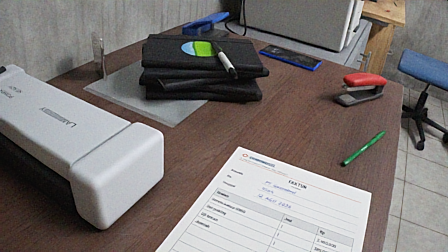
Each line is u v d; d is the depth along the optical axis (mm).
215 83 622
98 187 319
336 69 841
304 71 803
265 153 515
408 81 2678
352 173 493
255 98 644
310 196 443
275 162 498
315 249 368
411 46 2542
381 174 497
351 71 843
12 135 380
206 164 480
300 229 393
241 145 526
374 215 421
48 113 406
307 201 435
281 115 616
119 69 709
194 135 536
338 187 463
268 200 430
